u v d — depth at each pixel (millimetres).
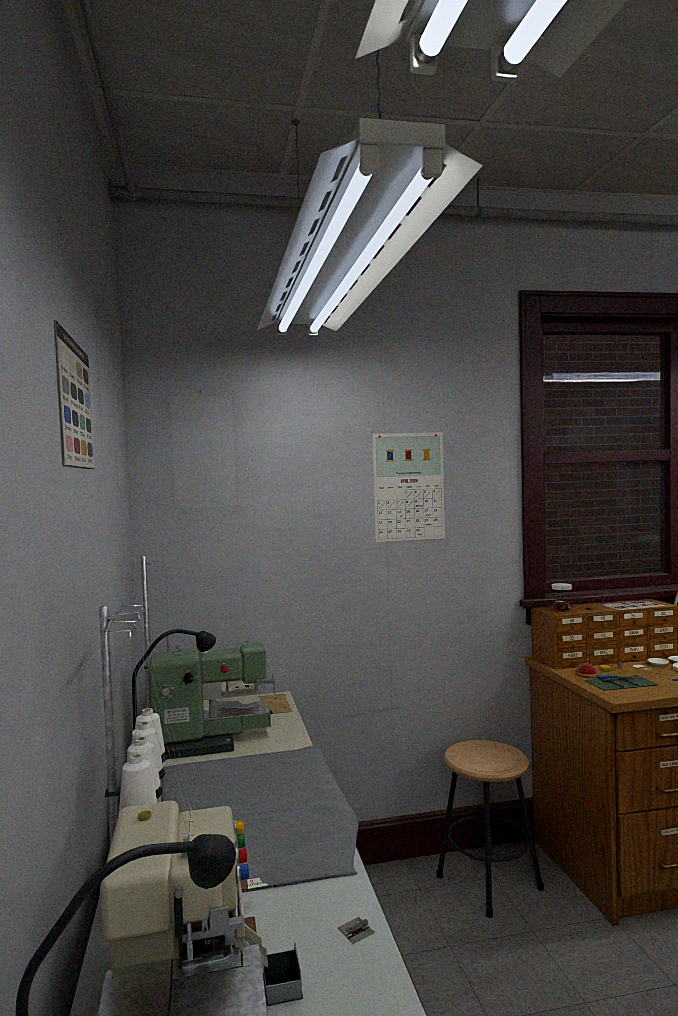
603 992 1989
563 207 2701
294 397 2511
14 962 856
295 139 2203
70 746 1228
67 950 1151
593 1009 1929
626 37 1762
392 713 2659
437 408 2633
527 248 2678
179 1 1571
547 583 2851
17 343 987
